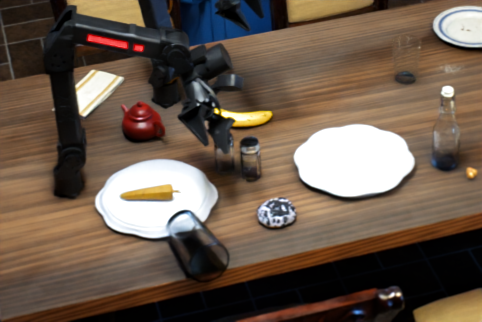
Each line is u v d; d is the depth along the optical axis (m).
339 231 2.809
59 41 2.733
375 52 3.400
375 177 2.913
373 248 2.807
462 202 2.870
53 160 3.075
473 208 2.851
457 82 3.265
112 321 2.806
